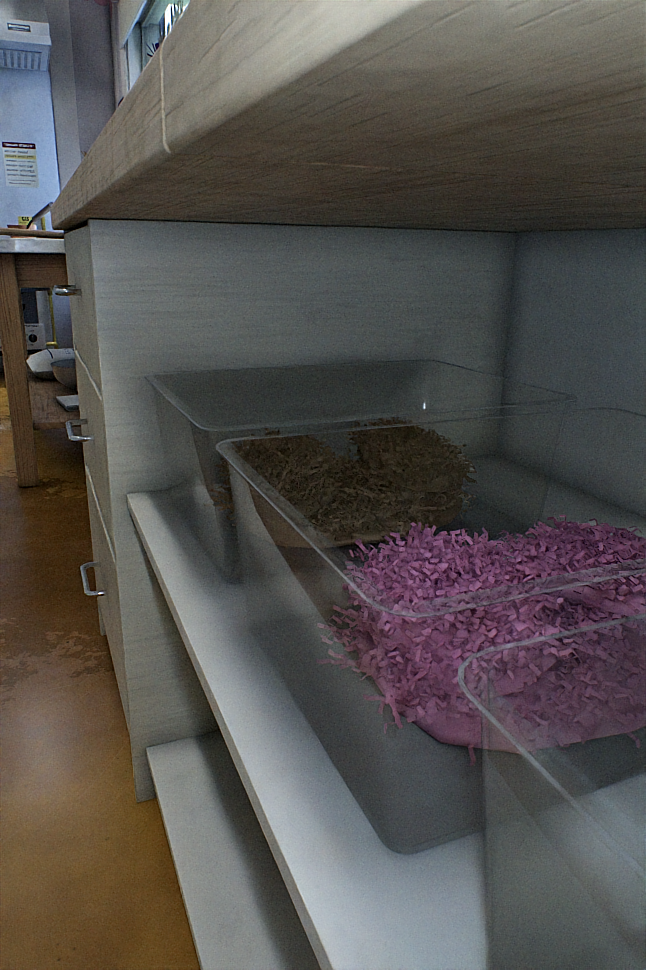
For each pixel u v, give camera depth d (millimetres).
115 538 925
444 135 217
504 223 771
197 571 694
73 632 1533
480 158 266
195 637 575
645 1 100
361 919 332
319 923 330
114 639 1127
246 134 221
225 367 916
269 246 892
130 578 950
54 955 824
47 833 1000
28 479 2456
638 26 111
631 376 855
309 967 717
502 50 126
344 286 947
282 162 289
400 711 452
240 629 589
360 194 436
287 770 428
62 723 1236
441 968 309
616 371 876
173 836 878
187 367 897
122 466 901
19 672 1383
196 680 1036
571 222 719
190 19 212
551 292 970
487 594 450
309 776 424
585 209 527
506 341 1074
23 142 4666
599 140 220
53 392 2963
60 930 856
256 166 303
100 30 4663
